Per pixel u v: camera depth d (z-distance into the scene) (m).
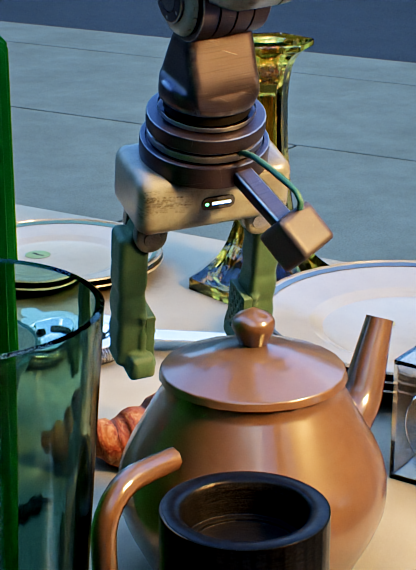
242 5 0.701
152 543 0.739
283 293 1.132
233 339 0.763
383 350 0.849
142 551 0.765
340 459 0.731
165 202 0.787
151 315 0.848
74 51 6.524
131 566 0.805
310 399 0.723
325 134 5.021
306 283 1.156
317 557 0.593
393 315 1.121
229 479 0.634
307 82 5.864
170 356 0.769
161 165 0.782
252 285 0.865
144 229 0.794
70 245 1.312
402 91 5.696
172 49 0.767
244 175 0.779
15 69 6.130
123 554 0.817
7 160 0.632
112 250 0.828
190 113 0.767
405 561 0.810
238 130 0.778
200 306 1.197
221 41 0.759
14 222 0.654
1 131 0.614
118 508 0.681
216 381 0.730
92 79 5.927
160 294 1.225
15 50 6.549
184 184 0.781
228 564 0.578
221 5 0.713
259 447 0.717
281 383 0.727
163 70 0.781
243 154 0.775
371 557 0.814
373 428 0.974
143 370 0.857
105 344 1.075
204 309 1.190
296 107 5.427
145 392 1.031
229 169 0.777
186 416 0.731
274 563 0.579
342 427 0.739
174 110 0.775
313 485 0.719
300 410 0.723
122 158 0.803
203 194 0.794
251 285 0.865
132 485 0.687
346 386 0.851
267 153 0.798
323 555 0.597
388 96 5.609
